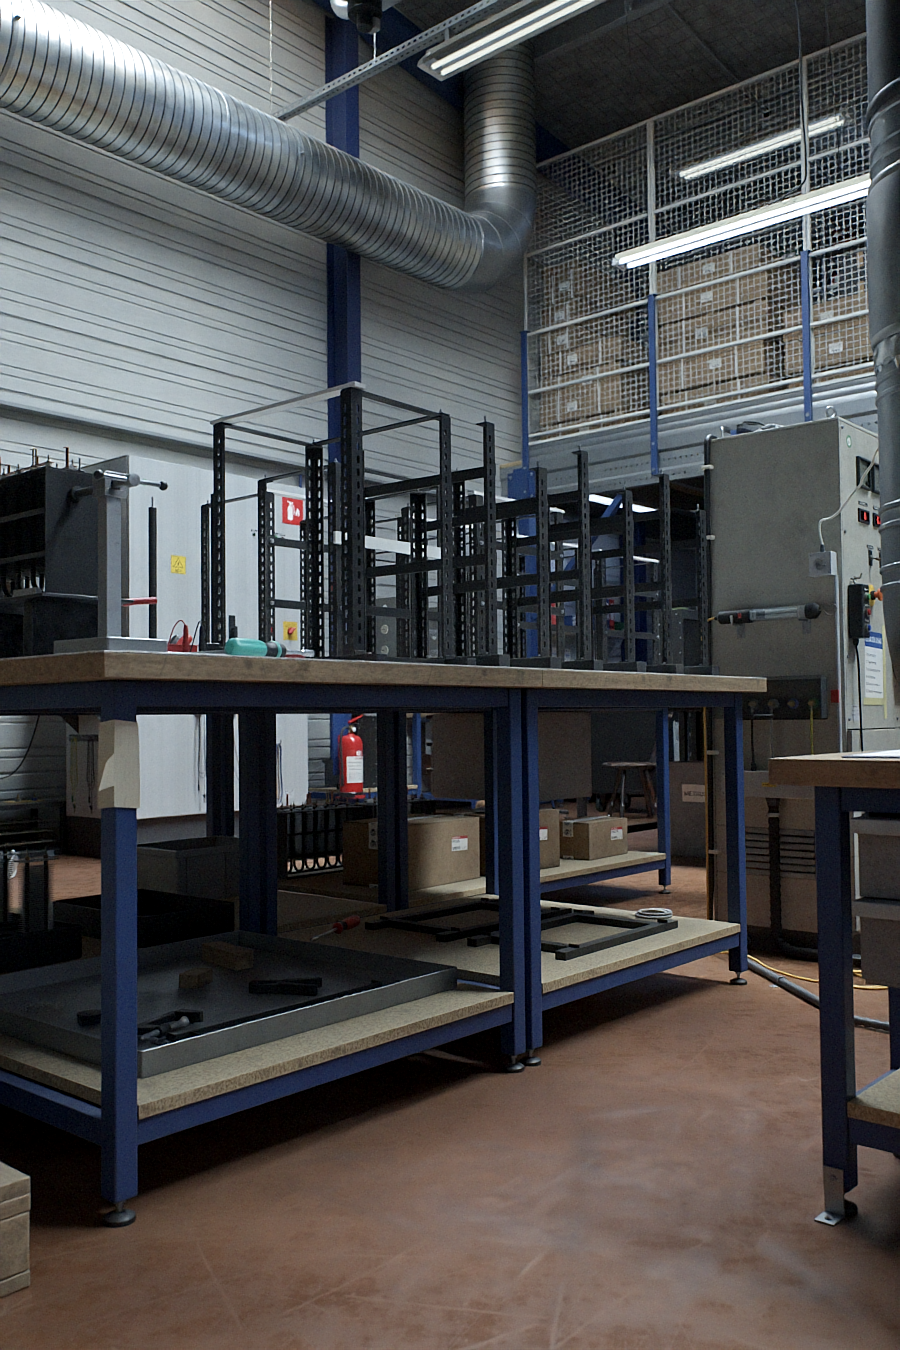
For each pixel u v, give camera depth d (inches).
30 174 275.29
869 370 342.79
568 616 427.39
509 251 367.17
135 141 271.09
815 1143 79.37
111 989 67.91
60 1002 93.39
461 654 122.17
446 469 96.63
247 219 324.38
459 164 396.04
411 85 378.72
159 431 299.94
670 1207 69.30
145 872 147.67
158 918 117.27
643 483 367.87
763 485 144.62
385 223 326.94
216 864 147.48
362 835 157.22
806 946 140.59
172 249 305.19
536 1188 72.32
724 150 382.22
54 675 69.06
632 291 464.28
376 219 324.23
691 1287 59.58
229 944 108.65
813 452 140.42
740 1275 60.79
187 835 256.44
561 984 100.92
